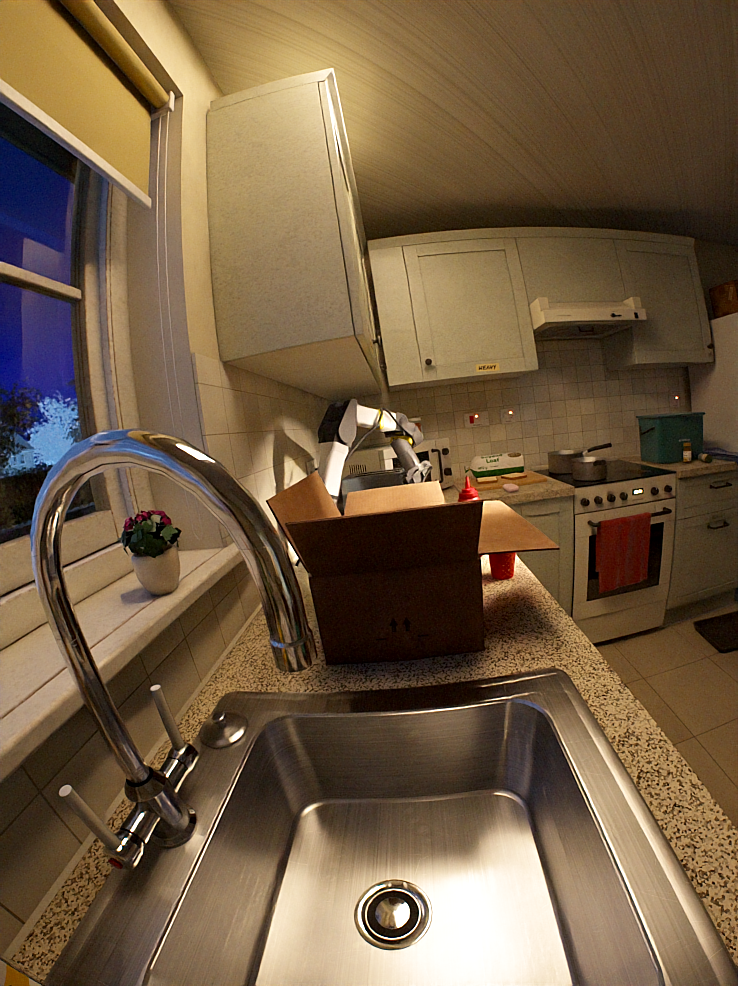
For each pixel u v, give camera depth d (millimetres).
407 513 416
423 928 233
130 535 455
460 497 871
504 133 1013
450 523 431
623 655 1493
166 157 526
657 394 1903
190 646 494
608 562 1450
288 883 301
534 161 1177
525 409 2000
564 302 1597
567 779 278
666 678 1242
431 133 1027
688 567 1491
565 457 1761
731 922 80
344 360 958
